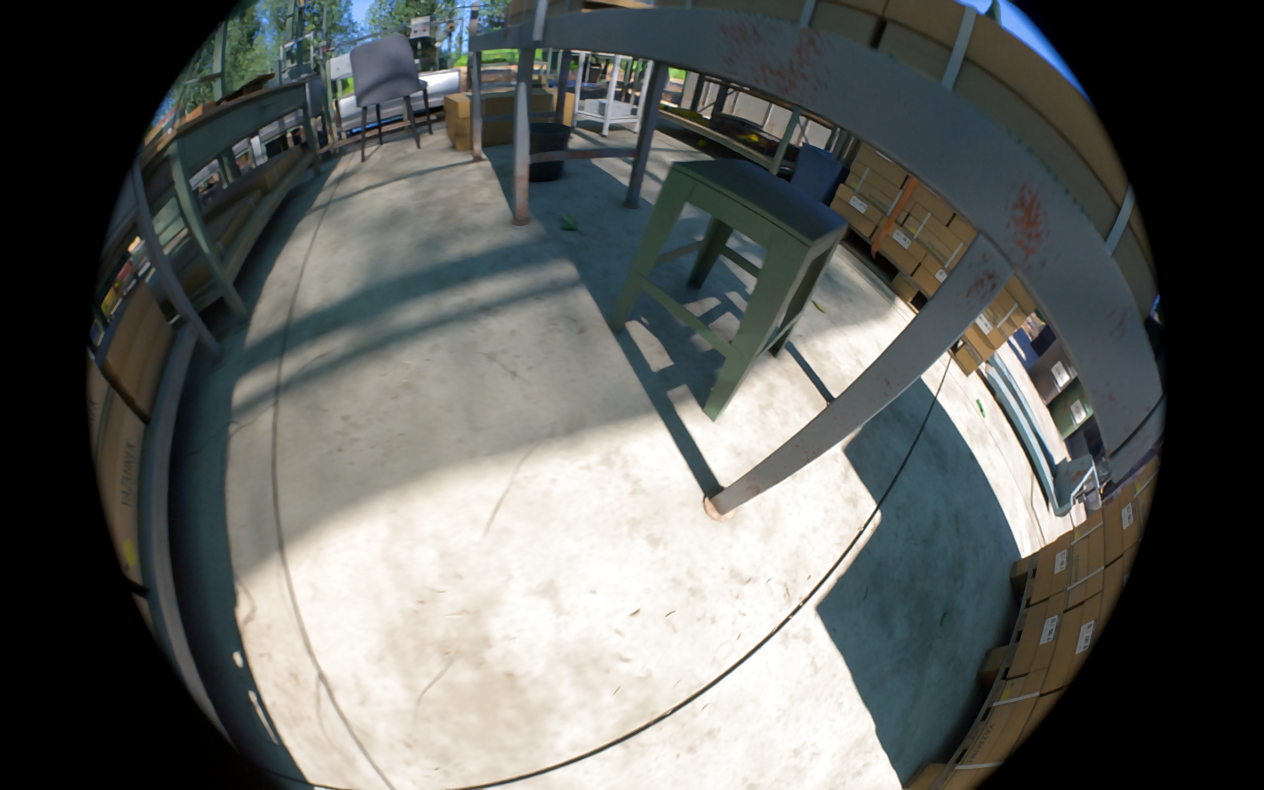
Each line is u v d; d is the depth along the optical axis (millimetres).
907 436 767
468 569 436
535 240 980
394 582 386
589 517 529
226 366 482
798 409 750
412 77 1115
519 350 712
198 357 446
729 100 3449
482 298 790
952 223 919
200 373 426
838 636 427
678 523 547
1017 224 91
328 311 677
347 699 214
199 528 228
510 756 246
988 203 106
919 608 450
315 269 766
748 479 455
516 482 542
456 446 556
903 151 148
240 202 610
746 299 977
